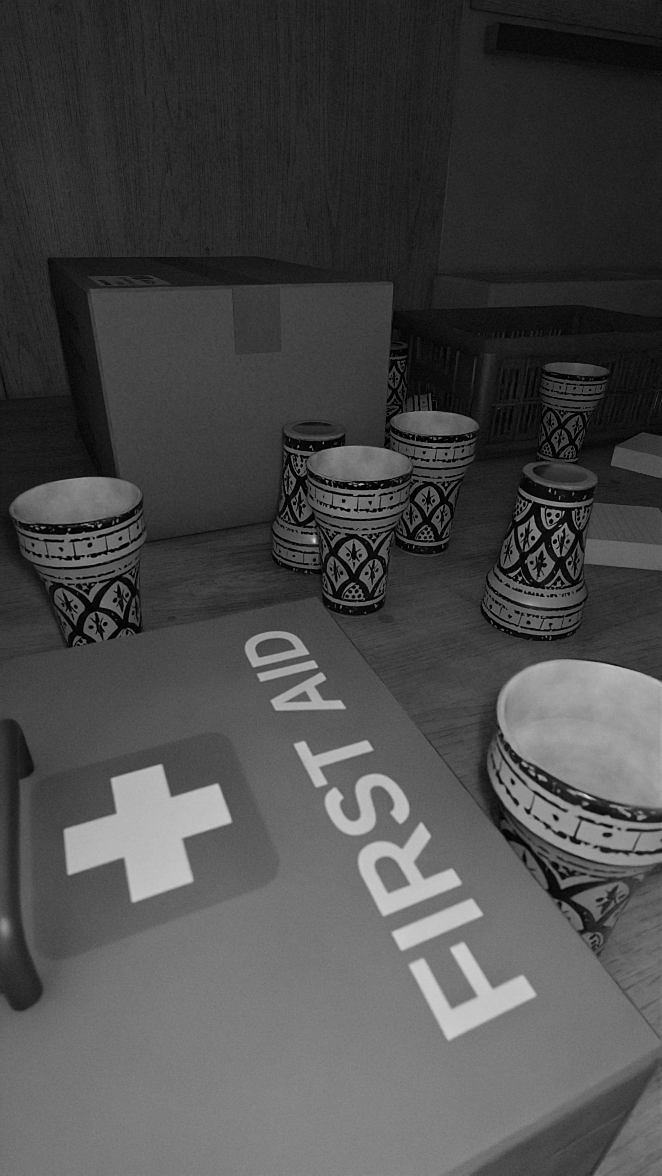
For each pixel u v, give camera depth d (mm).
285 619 383
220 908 224
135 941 213
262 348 639
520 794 250
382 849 246
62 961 207
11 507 431
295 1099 176
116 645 357
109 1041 187
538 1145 181
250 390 655
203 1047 186
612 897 266
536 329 1189
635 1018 196
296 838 249
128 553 443
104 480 482
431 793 270
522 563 524
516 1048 188
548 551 510
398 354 977
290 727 303
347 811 261
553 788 233
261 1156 165
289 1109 174
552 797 235
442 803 265
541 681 295
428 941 215
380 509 501
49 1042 187
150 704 315
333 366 681
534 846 261
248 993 200
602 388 846
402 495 510
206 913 222
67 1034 189
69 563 424
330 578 555
